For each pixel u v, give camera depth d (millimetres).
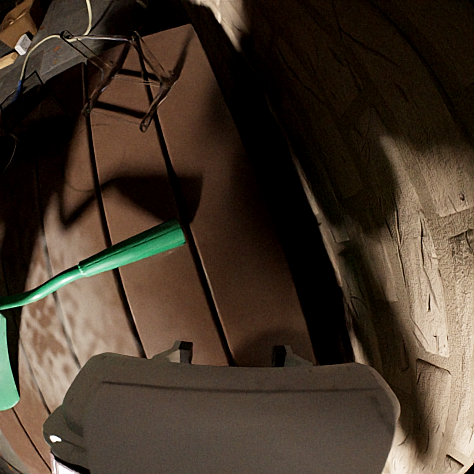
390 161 160
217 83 320
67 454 75
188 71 324
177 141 309
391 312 213
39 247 295
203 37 604
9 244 296
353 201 238
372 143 174
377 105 152
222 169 303
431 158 118
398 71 113
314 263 406
